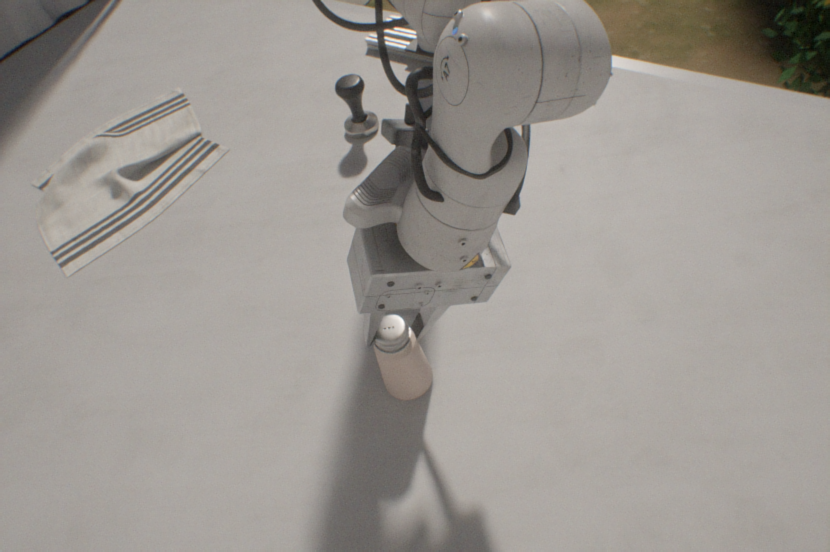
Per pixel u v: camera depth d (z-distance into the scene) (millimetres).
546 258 777
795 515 548
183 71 1245
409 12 400
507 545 578
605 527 571
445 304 547
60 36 1462
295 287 827
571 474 607
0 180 1125
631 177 835
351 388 714
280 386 734
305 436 687
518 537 580
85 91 1272
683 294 708
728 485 574
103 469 710
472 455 637
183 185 1010
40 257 967
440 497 617
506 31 318
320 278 828
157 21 1412
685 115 890
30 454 742
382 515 617
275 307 812
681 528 559
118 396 770
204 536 638
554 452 623
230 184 990
